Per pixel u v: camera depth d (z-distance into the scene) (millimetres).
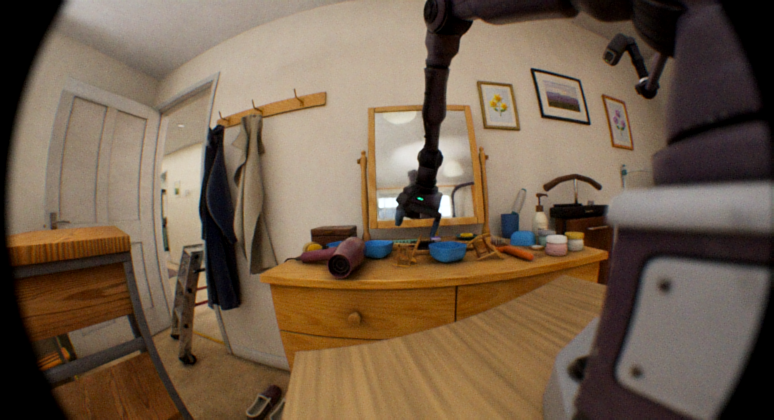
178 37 712
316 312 456
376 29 903
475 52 880
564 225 712
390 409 121
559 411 66
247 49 945
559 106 850
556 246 455
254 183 825
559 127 862
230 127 950
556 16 107
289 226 934
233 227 880
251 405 581
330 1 887
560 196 867
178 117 1709
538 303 259
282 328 462
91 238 135
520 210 802
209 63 963
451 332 230
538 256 479
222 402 565
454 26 230
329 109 919
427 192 450
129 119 725
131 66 655
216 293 793
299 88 926
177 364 675
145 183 946
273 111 918
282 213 935
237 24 857
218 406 531
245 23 876
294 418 102
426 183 449
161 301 984
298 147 928
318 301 455
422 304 443
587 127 849
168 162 2722
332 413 114
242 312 959
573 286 281
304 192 928
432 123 373
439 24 228
